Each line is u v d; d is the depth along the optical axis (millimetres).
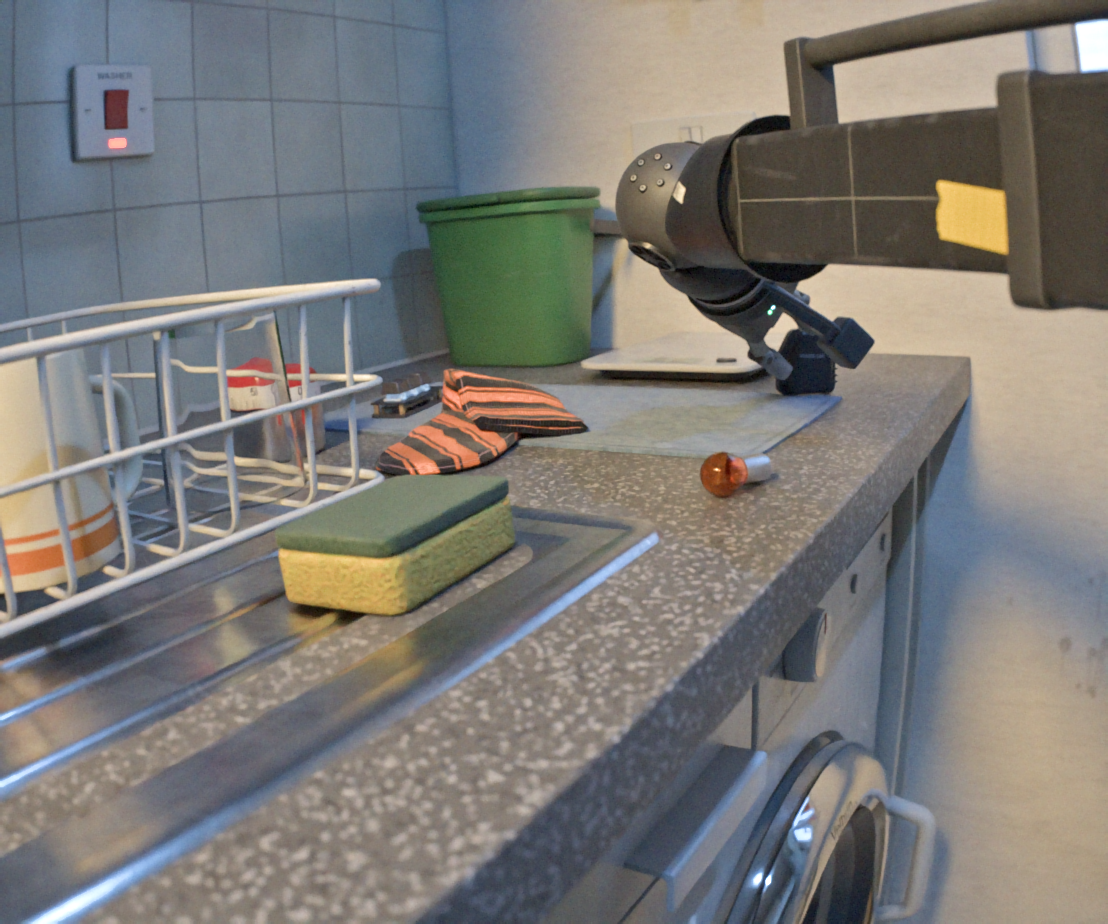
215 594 411
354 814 233
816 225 386
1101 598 847
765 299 582
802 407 682
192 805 229
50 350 316
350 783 249
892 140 333
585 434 649
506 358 1002
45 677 325
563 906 328
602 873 399
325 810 235
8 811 226
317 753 259
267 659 341
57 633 369
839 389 752
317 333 979
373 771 255
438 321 1147
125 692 314
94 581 434
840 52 379
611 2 994
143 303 598
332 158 976
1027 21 282
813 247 391
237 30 843
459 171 1155
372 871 208
